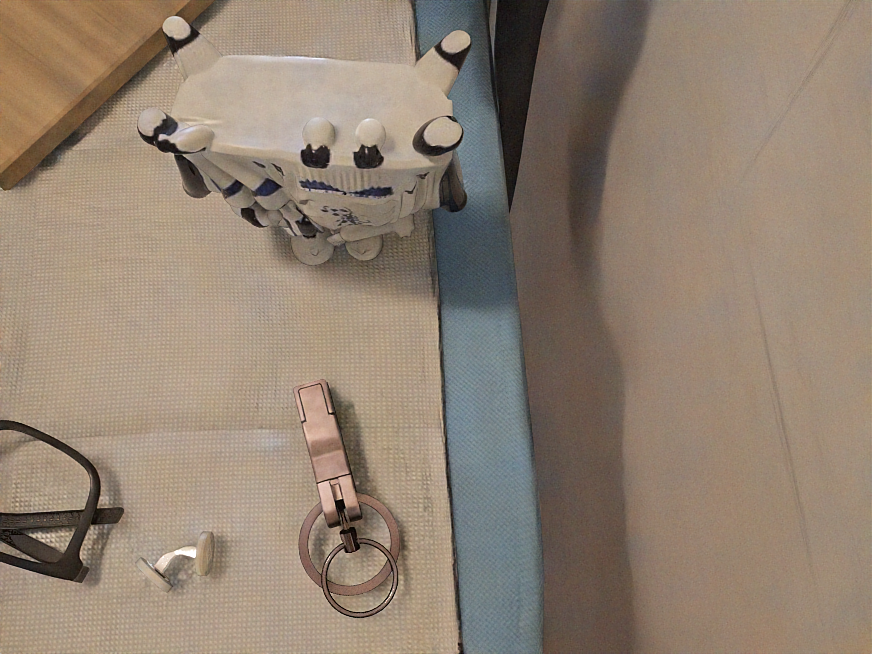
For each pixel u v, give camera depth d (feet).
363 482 1.103
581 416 2.047
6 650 1.035
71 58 1.257
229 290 1.191
